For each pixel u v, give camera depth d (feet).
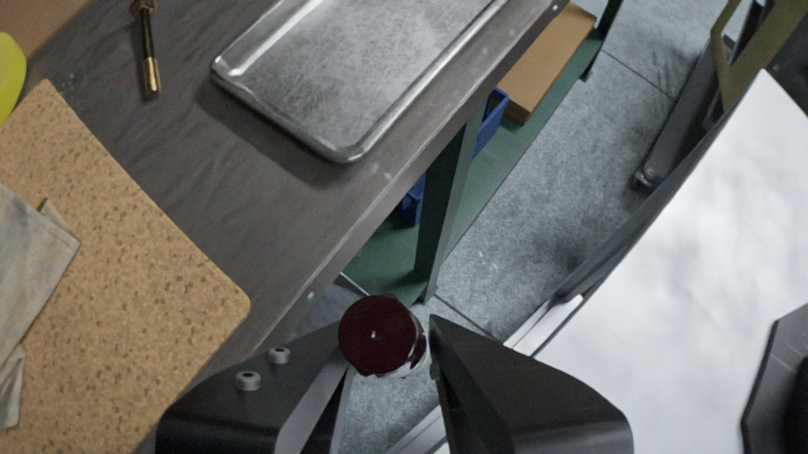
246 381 0.270
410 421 3.600
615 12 3.976
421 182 3.620
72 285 0.897
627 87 4.752
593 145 4.478
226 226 0.968
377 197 0.995
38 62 1.143
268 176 1.008
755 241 1.082
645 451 0.906
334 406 0.382
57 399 0.808
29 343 0.845
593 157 4.432
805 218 1.111
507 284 3.993
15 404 0.776
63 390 0.816
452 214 2.534
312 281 0.947
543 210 4.229
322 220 0.976
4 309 0.844
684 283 1.041
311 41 1.130
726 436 0.907
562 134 4.510
